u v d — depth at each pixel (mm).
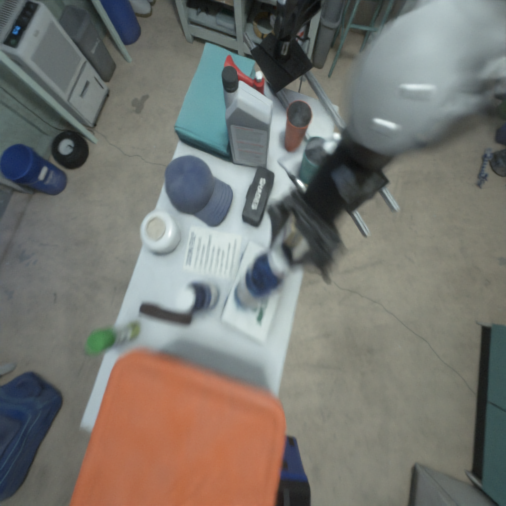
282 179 652
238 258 608
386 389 1244
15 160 1243
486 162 1466
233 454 334
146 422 339
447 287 1350
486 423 1125
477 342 1298
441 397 1243
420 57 91
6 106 1203
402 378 1256
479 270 1372
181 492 324
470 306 1333
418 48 91
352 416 1217
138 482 325
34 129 1379
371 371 1259
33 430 1074
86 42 1316
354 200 184
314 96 1562
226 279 599
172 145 1476
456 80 87
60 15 1369
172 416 341
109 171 1435
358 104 106
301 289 1330
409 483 1168
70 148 1393
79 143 1380
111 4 1373
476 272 1369
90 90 1370
